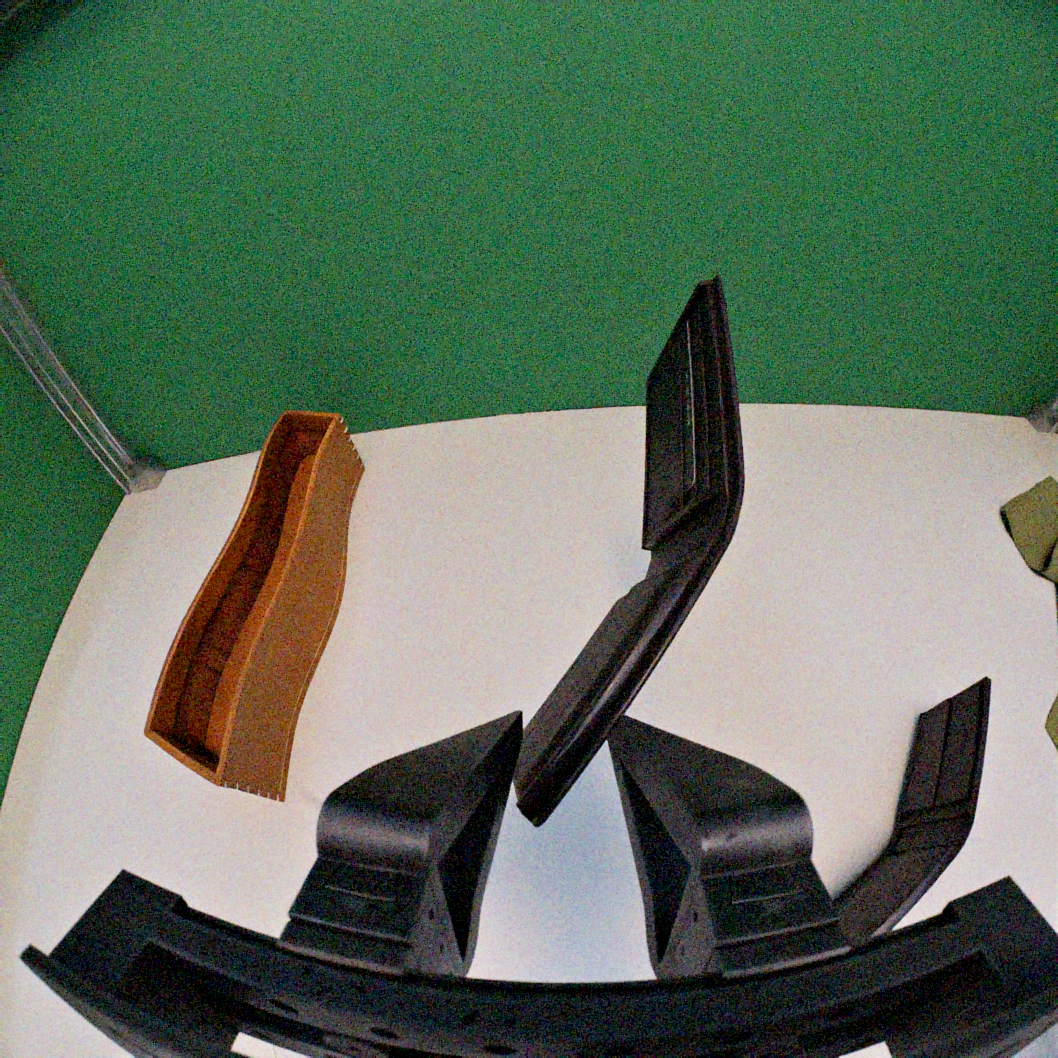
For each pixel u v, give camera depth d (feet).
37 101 0.477
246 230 1.041
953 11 0.452
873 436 1.576
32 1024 0.406
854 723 0.962
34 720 1.028
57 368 1.182
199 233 1.006
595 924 0.767
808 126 0.858
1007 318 1.243
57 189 0.717
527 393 1.663
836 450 1.533
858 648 1.079
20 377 1.060
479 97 0.844
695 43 0.715
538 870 0.847
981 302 1.215
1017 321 1.242
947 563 1.202
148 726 0.798
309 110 0.801
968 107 0.670
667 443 0.668
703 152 0.966
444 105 0.853
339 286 1.253
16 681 1.022
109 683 1.130
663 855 0.291
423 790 0.236
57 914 0.651
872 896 0.599
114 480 1.618
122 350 1.255
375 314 1.353
